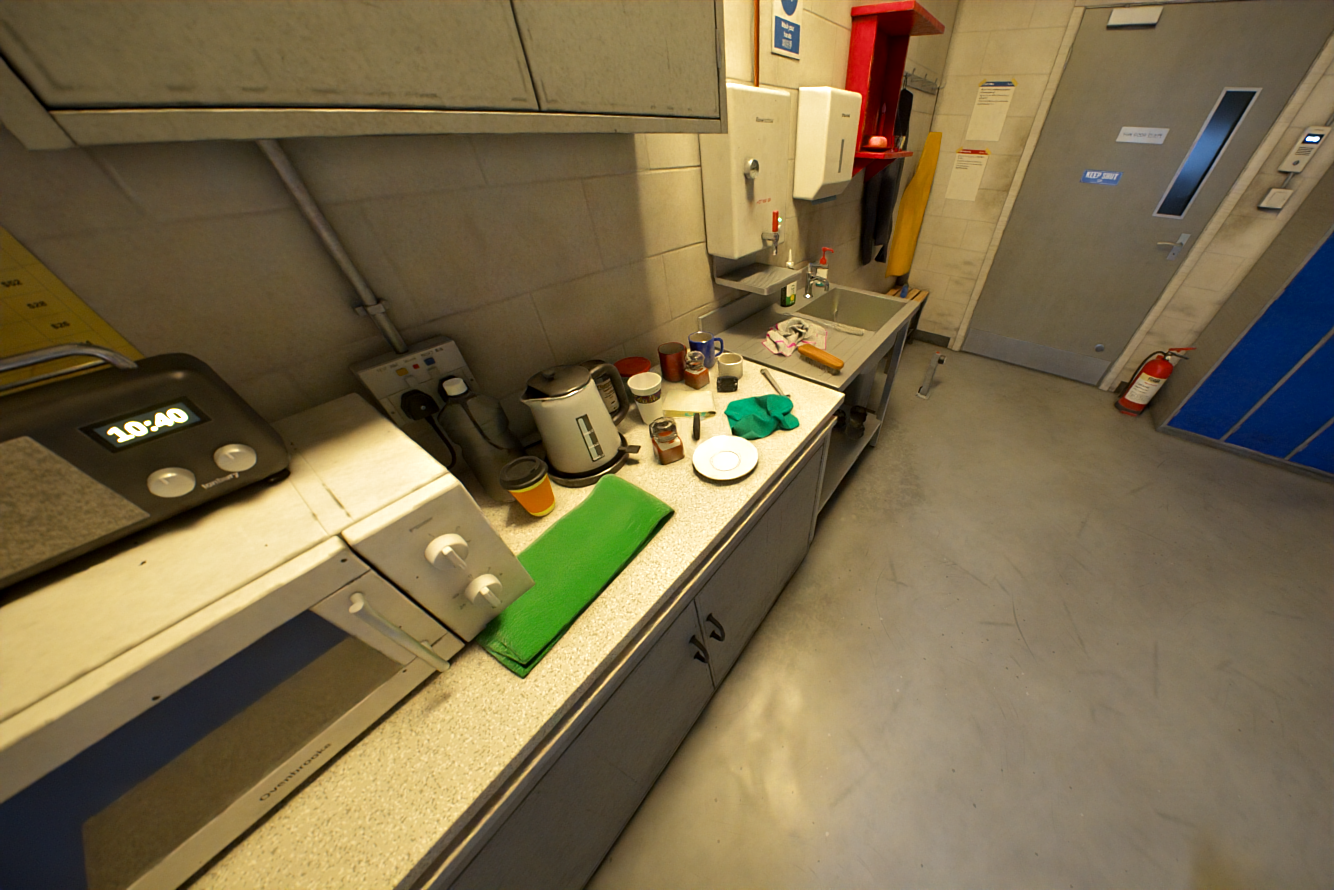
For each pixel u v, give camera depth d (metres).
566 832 0.713
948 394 2.725
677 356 1.085
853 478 2.053
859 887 0.936
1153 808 1.050
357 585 0.401
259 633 0.346
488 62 0.423
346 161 0.532
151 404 0.343
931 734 1.185
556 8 0.454
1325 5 1.564
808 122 1.322
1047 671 1.328
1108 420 2.518
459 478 0.817
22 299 0.375
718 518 0.747
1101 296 2.549
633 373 0.979
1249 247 2.067
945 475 2.084
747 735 1.177
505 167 0.694
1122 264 2.405
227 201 0.462
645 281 1.058
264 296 0.516
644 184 0.944
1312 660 1.357
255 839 0.395
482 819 0.453
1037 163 2.371
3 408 0.298
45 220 0.371
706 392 1.074
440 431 0.711
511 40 0.431
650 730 0.880
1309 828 1.013
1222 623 1.465
